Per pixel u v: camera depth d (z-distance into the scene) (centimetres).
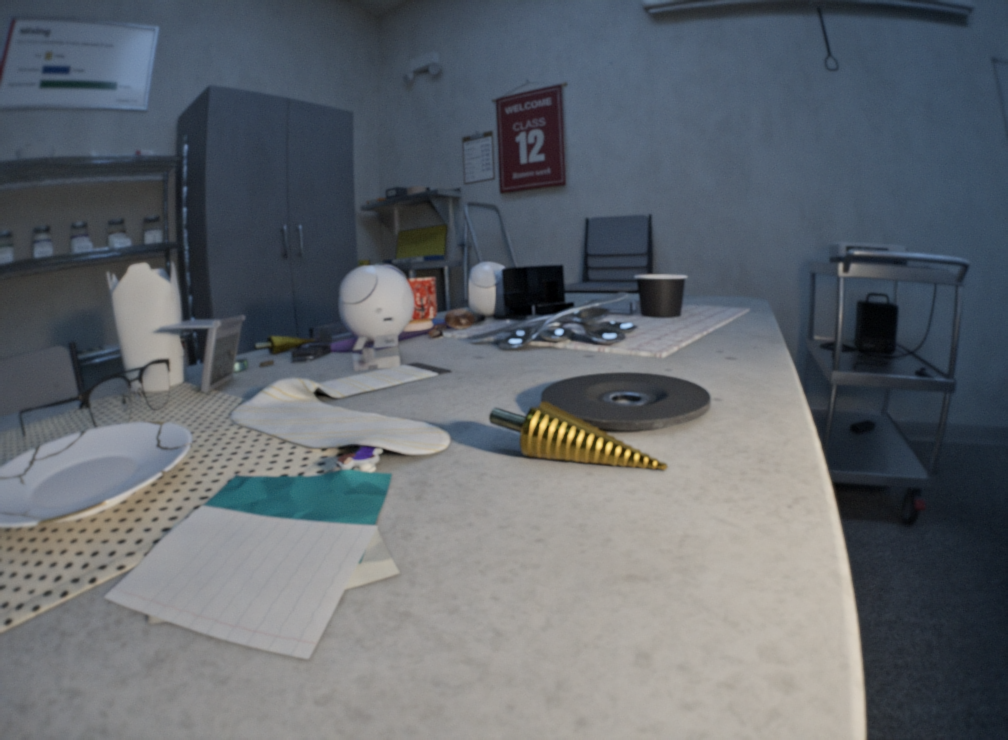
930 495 117.4
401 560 15.4
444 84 262.1
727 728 7.3
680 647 10.3
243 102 163.7
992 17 86.9
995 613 56.3
